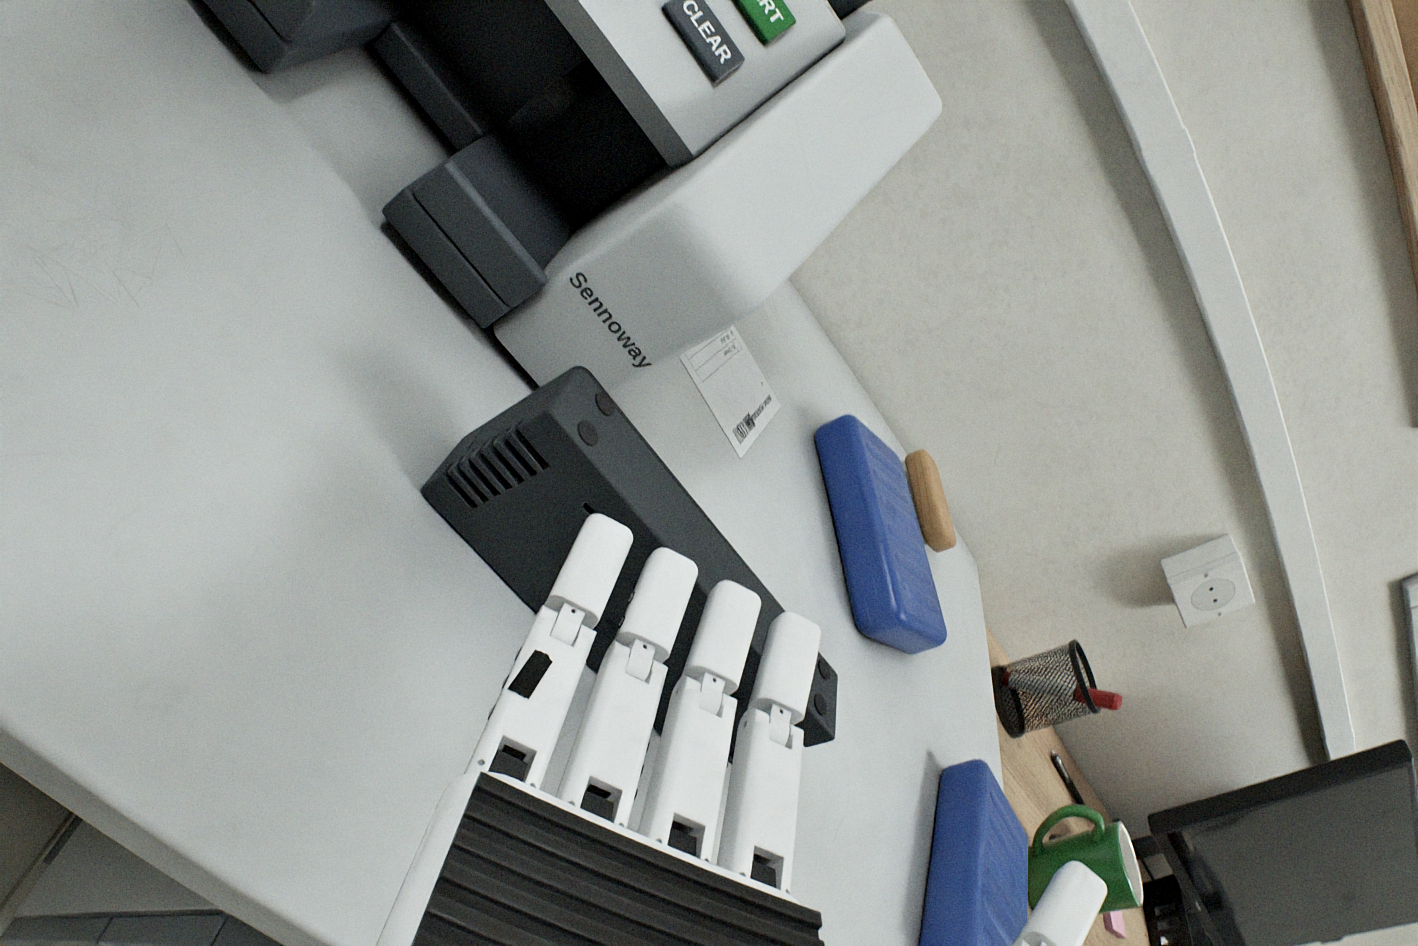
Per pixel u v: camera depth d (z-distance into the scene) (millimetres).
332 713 191
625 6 274
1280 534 738
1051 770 892
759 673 209
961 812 460
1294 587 775
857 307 701
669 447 394
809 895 330
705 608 214
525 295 286
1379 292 595
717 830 299
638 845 137
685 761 172
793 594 440
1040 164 598
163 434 181
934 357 718
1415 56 472
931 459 698
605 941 114
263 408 210
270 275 230
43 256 167
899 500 563
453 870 112
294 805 171
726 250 273
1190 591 780
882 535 504
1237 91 531
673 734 179
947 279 671
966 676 647
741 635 206
